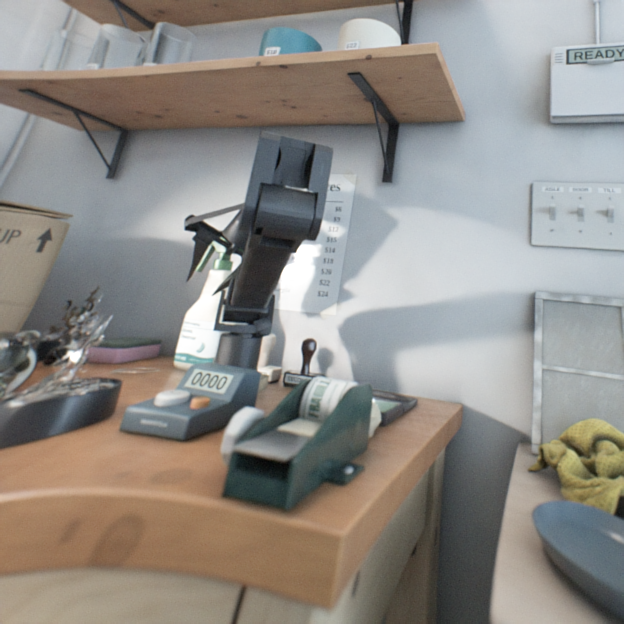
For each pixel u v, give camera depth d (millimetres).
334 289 817
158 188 1017
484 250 761
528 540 385
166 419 427
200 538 311
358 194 865
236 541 304
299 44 786
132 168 1060
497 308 726
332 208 871
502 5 905
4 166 1164
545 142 790
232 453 327
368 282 803
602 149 758
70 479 363
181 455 388
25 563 342
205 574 305
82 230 1042
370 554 406
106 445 414
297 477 314
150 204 1009
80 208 1066
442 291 760
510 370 693
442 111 802
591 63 769
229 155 988
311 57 681
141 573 342
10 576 369
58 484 359
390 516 368
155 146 1061
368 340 771
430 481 599
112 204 1042
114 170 1054
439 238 791
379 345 763
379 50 649
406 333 756
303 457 321
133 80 805
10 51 1183
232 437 348
